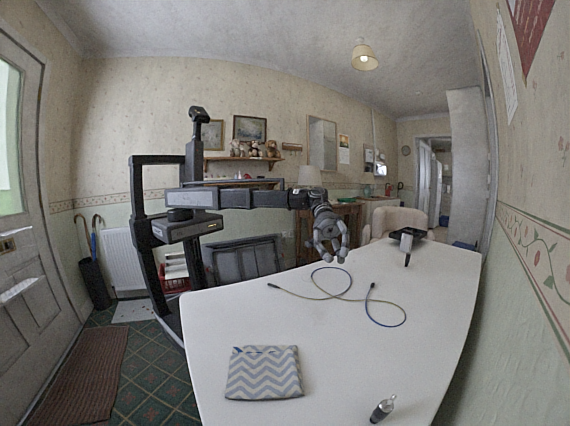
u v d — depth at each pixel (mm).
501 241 330
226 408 159
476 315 361
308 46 1336
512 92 187
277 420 147
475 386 115
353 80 1959
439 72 1229
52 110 534
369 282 530
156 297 865
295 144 2004
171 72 1187
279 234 2042
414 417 116
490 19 185
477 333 252
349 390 190
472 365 172
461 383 168
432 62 1117
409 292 440
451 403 150
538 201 116
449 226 1851
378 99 2416
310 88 1999
